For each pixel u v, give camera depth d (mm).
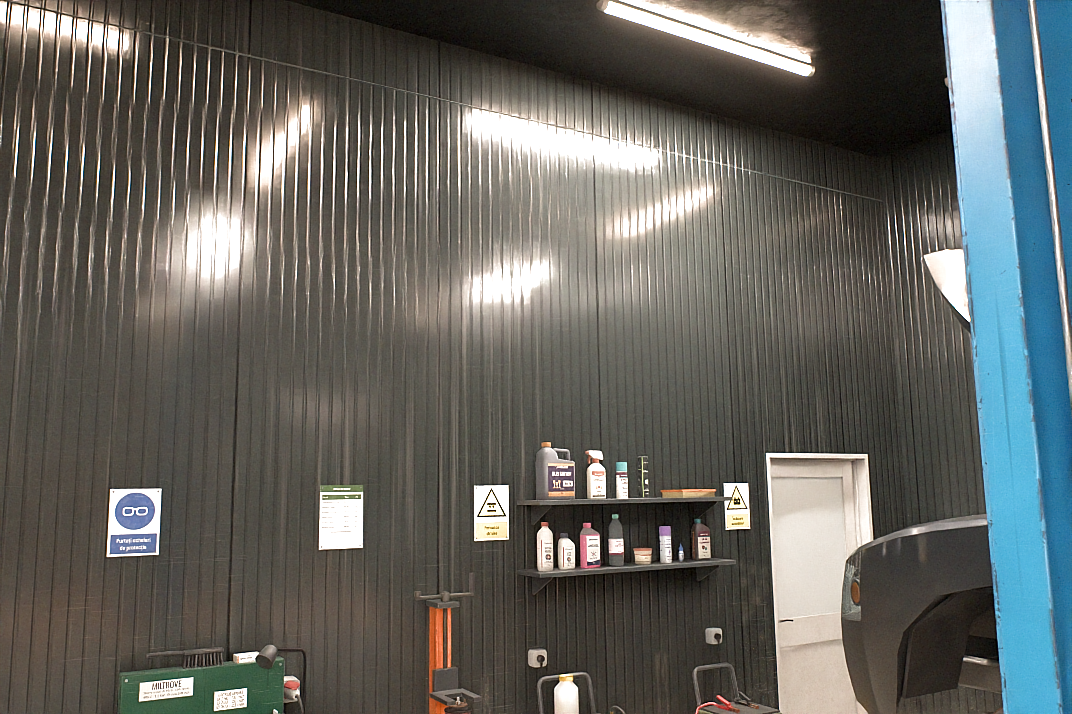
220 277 3980
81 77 3796
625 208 5220
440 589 4310
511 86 4925
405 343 4393
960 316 2610
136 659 3602
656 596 4955
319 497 4072
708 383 5362
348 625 4059
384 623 4146
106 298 3729
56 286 3639
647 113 5409
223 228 4016
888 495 6050
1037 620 933
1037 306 1090
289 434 4041
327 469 4109
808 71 5050
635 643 4841
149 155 3895
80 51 3808
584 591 4722
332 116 4359
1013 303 978
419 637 4223
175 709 3470
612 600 4804
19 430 3502
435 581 4303
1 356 3505
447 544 4361
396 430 4307
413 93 4603
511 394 4659
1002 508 975
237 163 4089
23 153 3643
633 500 4671
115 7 3906
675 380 5235
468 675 4323
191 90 4027
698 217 5506
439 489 4379
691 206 5488
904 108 5649
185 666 3519
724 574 5224
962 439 5786
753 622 5287
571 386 4857
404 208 4490
